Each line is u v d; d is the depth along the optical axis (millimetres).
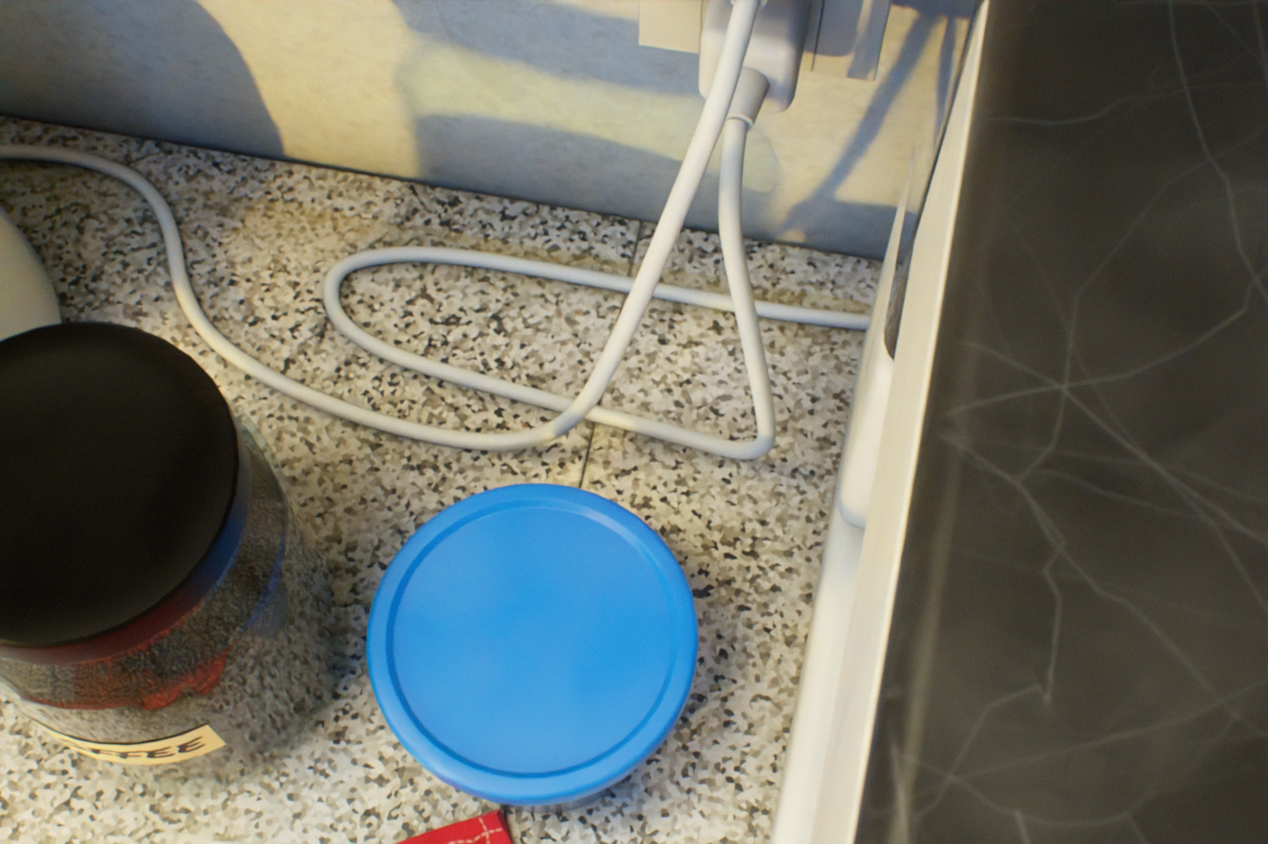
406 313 620
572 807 536
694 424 600
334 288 619
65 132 656
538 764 476
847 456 520
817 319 612
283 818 542
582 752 477
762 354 491
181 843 539
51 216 639
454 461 595
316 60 588
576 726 481
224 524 425
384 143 628
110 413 438
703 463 594
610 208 638
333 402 599
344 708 558
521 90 580
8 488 429
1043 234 247
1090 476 231
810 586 575
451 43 563
